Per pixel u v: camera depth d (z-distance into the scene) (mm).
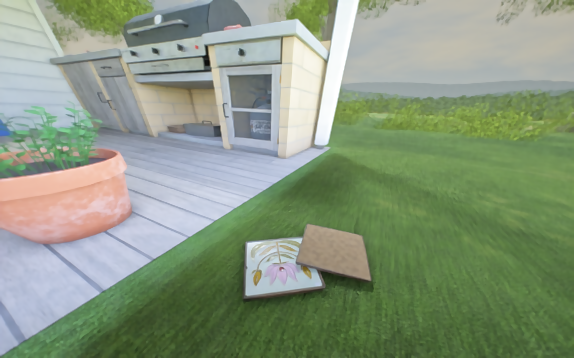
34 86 1852
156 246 446
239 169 1014
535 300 357
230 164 1094
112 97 1781
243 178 890
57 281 350
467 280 394
